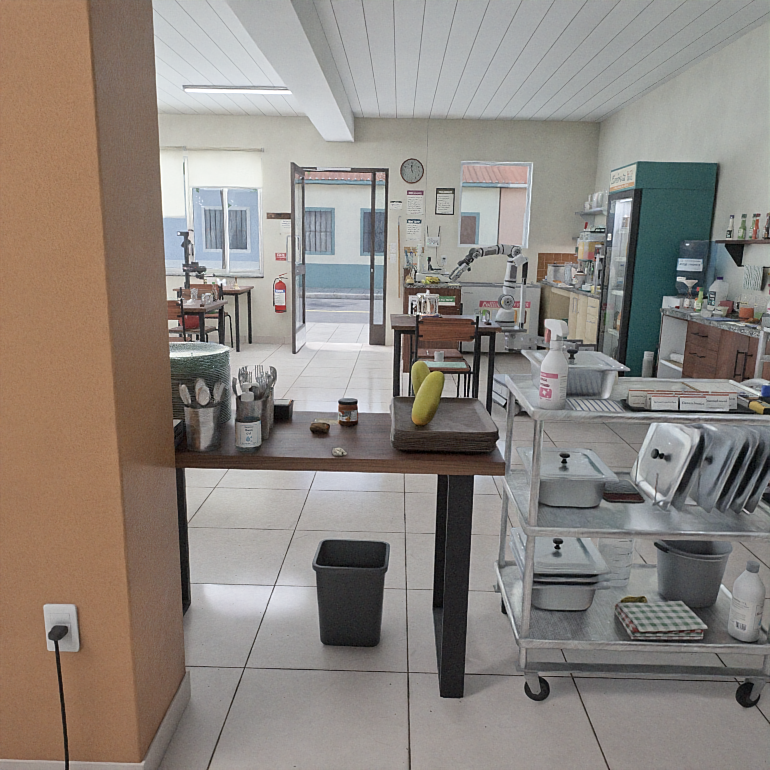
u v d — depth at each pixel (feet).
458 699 6.522
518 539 7.412
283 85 21.730
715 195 16.934
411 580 8.807
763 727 6.226
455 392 20.045
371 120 27.020
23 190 4.359
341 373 22.581
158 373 5.456
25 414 4.681
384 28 15.746
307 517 10.747
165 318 5.591
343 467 6.002
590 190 27.458
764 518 6.505
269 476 12.579
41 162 4.320
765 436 6.446
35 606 4.995
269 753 5.786
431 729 6.112
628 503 6.815
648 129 21.644
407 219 27.814
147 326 5.192
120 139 4.614
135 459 5.014
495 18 14.890
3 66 4.201
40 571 4.934
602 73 19.411
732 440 6.502
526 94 22.309
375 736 6.011
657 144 20.853
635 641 6.344
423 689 6.658
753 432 6.425
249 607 8.079
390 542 9.912
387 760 5.735
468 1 13.883
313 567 7.108
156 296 5.371
